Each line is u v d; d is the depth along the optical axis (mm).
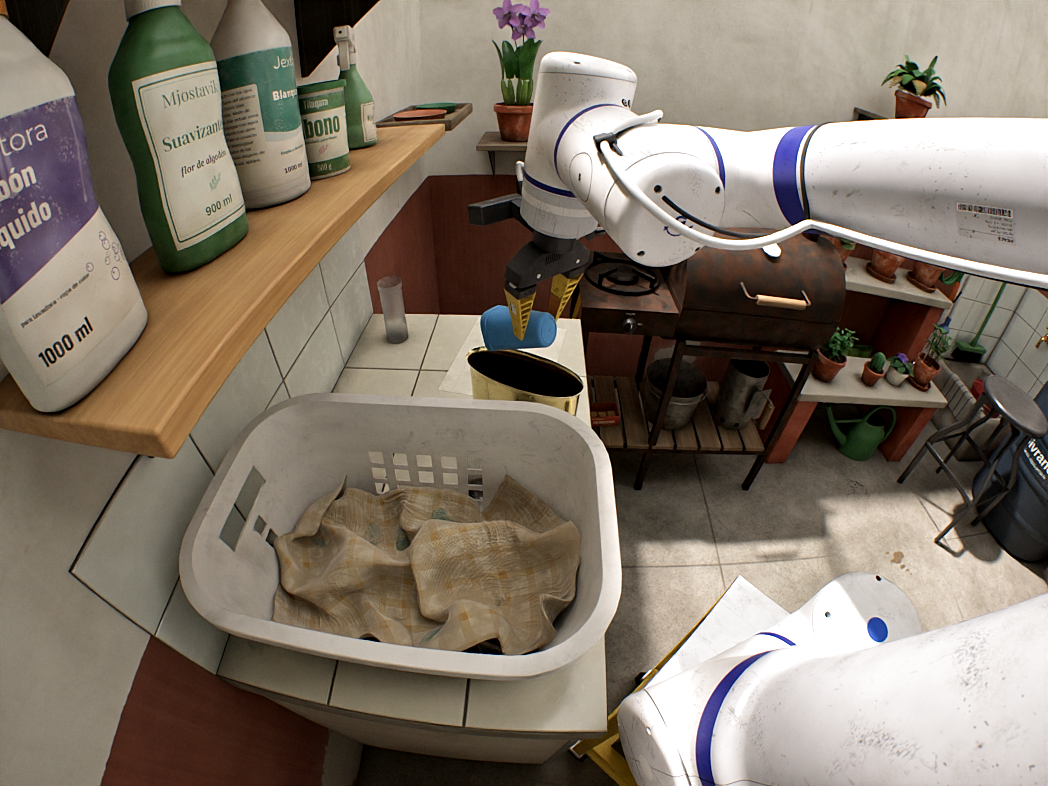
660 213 293
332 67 730
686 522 1596
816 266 1110
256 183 408
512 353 766
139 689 339
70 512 292
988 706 91
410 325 1101
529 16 1087
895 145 208
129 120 226
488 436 585
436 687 504
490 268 1869
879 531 1489
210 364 231
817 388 1522
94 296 198
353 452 614
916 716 124
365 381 944
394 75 1086
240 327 259
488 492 636
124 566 351
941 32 922
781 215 338
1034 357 1507
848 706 172
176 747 369
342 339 956
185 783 362
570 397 680
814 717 192
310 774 699
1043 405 1147
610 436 1575
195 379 218
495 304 1984
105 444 199
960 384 1738
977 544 1357
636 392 1746
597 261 1387
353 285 994
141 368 224
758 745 226
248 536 497
